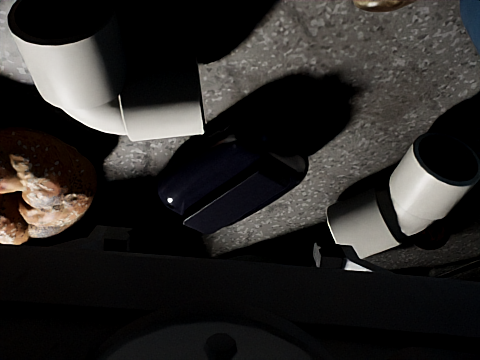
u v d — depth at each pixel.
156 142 0.316
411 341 0.137
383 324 0.138
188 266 0.161
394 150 0.347
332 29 0.267
